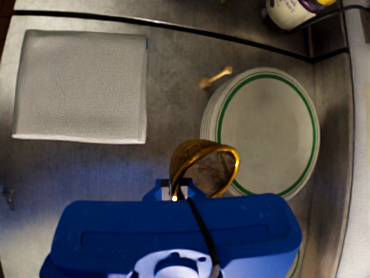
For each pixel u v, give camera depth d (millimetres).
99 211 171
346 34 438
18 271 284
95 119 348
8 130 304
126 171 364
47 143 326
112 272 121
